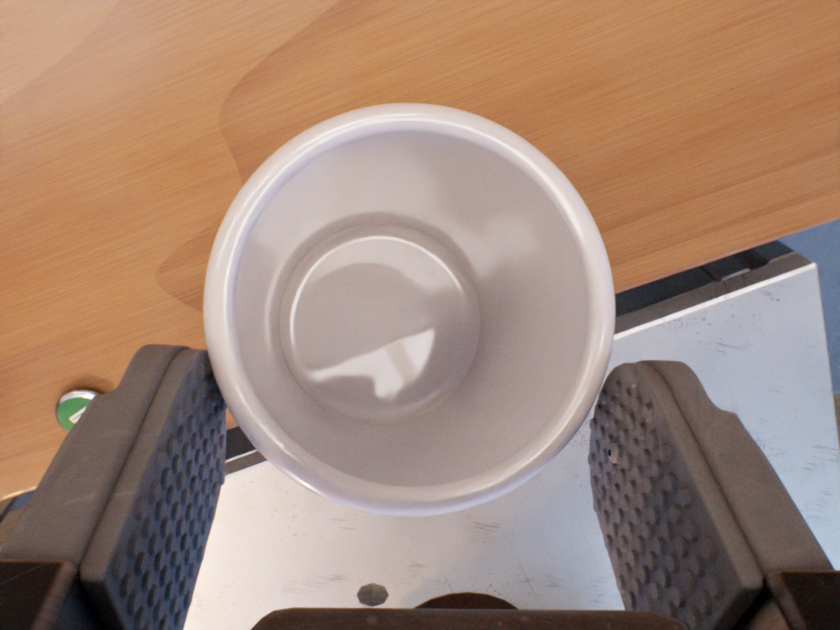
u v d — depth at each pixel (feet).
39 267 0.936
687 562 0.295
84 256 0.930
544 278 0.474
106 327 0.985
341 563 1.236
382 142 0.406
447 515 1.188
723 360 1.052
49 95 0.827
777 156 0.901
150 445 0.288
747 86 0.855
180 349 0.353
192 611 1.282
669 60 0.836
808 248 4.543
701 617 0.281
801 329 1.030
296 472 0.364
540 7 0.801
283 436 0.365
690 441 0.311
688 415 0.324
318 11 0.794
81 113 0.839
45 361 1.009
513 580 1.276
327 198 0.501
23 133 0.848
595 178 0.906
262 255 0.444
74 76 0.818
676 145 0.889
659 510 0.326
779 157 0.902
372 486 0.371
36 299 0.959
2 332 0.982
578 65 0.835
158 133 0.854
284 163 0.372
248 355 0.397
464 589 1.283
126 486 0.270
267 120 0.852
